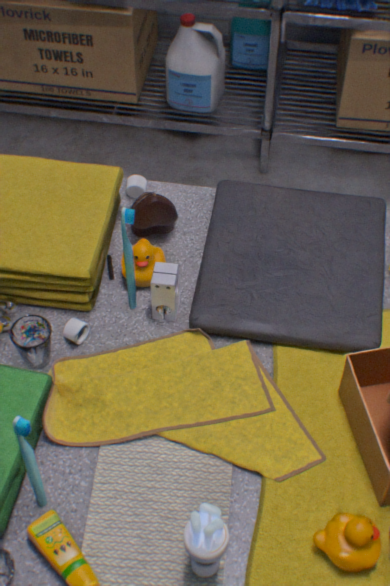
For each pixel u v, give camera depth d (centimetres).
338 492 93.3
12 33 237.5
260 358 104.8
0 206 110.6
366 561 85.8
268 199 118.9
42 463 95.8
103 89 247.7
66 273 104.1
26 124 268.4
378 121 240.1
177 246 116.3
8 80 250.8
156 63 262.3
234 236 114.5
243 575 87.9
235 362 103.8
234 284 109.0
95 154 259.8
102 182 113.3
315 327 104.5
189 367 102.6
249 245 113.5
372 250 112.7
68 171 114.7
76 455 96.5
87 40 235.3
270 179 253.0
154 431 96.4
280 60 263.1
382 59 224.2
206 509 79.8
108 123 268.8
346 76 229.5
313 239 114.2
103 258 112.5
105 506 92.2
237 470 95.3
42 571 88.1
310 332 104.2
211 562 82.5
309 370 103.3
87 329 106.2
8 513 89.7
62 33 234.8
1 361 104.4
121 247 116.1
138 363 104.0
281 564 88.3
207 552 81.3
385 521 91.3
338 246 113.4
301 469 94.8
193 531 79.1
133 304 108.7
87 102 250.5
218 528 79.0
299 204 118.3
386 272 113.4
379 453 88.6
